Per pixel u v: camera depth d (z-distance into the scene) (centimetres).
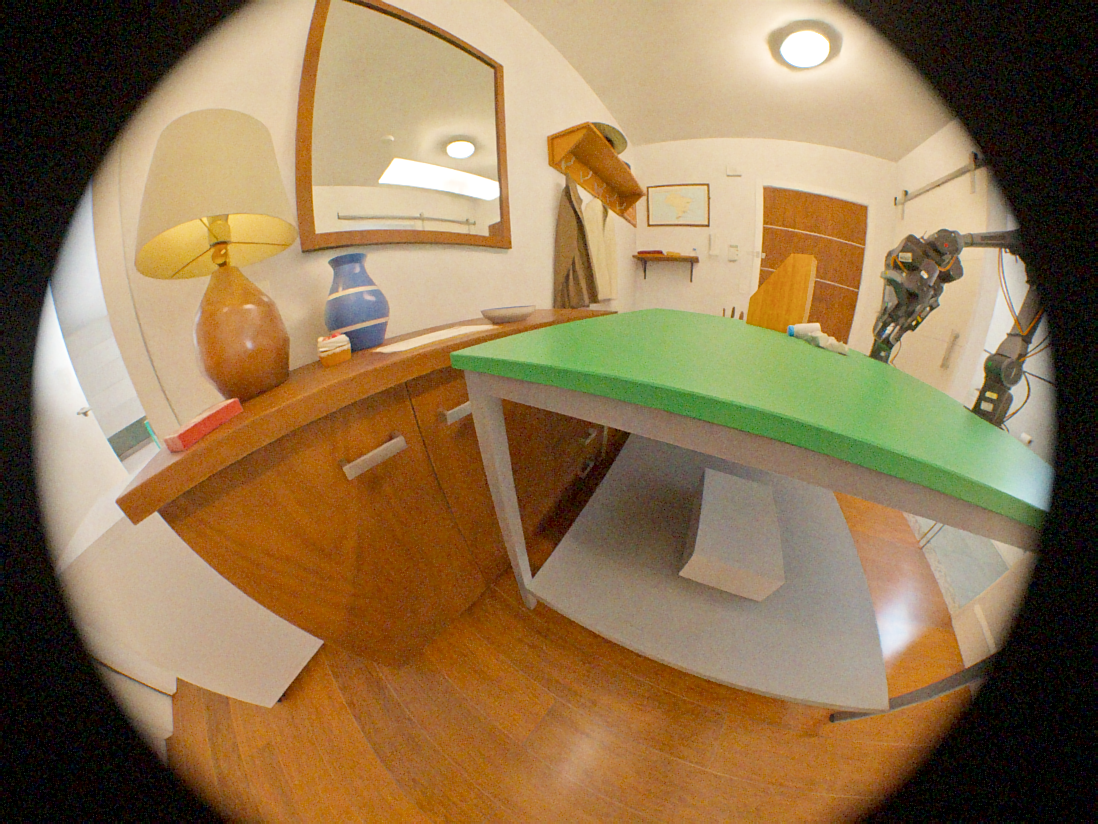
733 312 151.3
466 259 71.3
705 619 40.4
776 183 95.3
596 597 50.7
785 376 16.9
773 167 89.2
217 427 13.5
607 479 89.3
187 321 16.4
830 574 36.6
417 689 40.2
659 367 18.2
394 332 60.3
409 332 62.1
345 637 27.1
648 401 15.7
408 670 44.7
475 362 24.4
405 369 29.6
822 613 29.1
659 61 44.8
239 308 16.4
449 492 44.3
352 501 28.1
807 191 82.3
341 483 26.4
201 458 10.3
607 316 60.4
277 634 29.8
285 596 18.9
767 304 67.5
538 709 38.5
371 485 30.5
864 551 48.6
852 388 14.5
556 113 70.4
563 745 29.5
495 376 25.1
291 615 19.2
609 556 61.0
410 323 63.6
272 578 17.6
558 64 53.1
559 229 98.8
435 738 28.8
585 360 20.2
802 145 61.6
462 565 52.4
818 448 9.5
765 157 88.1
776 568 37.5
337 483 25.9
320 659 39.1
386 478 32.5
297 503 21.2
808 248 106.5
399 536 36.1
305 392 19.9
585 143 77.3
